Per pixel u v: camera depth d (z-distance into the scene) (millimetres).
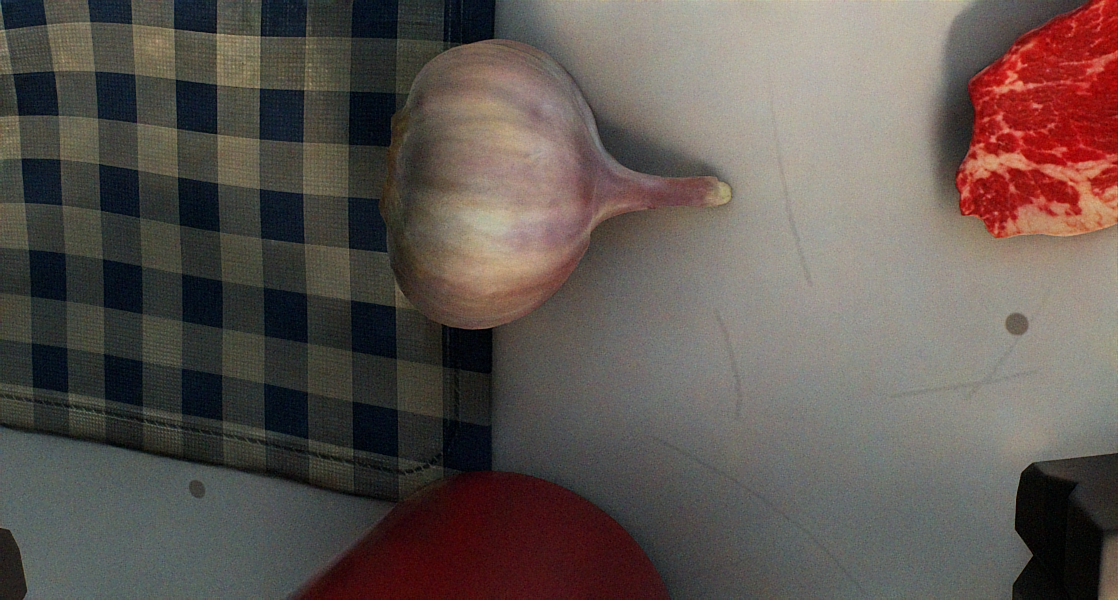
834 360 327
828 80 314
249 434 380
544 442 355
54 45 372
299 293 367
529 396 353
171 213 374
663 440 345
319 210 359
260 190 364
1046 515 110
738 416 337
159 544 401
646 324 340
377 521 347
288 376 372
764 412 335
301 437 375
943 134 308
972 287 313
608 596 327
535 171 288
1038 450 316
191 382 382
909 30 306
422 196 291
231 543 392
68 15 368
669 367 340
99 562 409
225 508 390
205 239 372
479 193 286
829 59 313
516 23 334
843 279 322
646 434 346
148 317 383
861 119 313
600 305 342
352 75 348
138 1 363
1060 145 291
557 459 355
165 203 374
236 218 368
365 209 355
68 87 375
